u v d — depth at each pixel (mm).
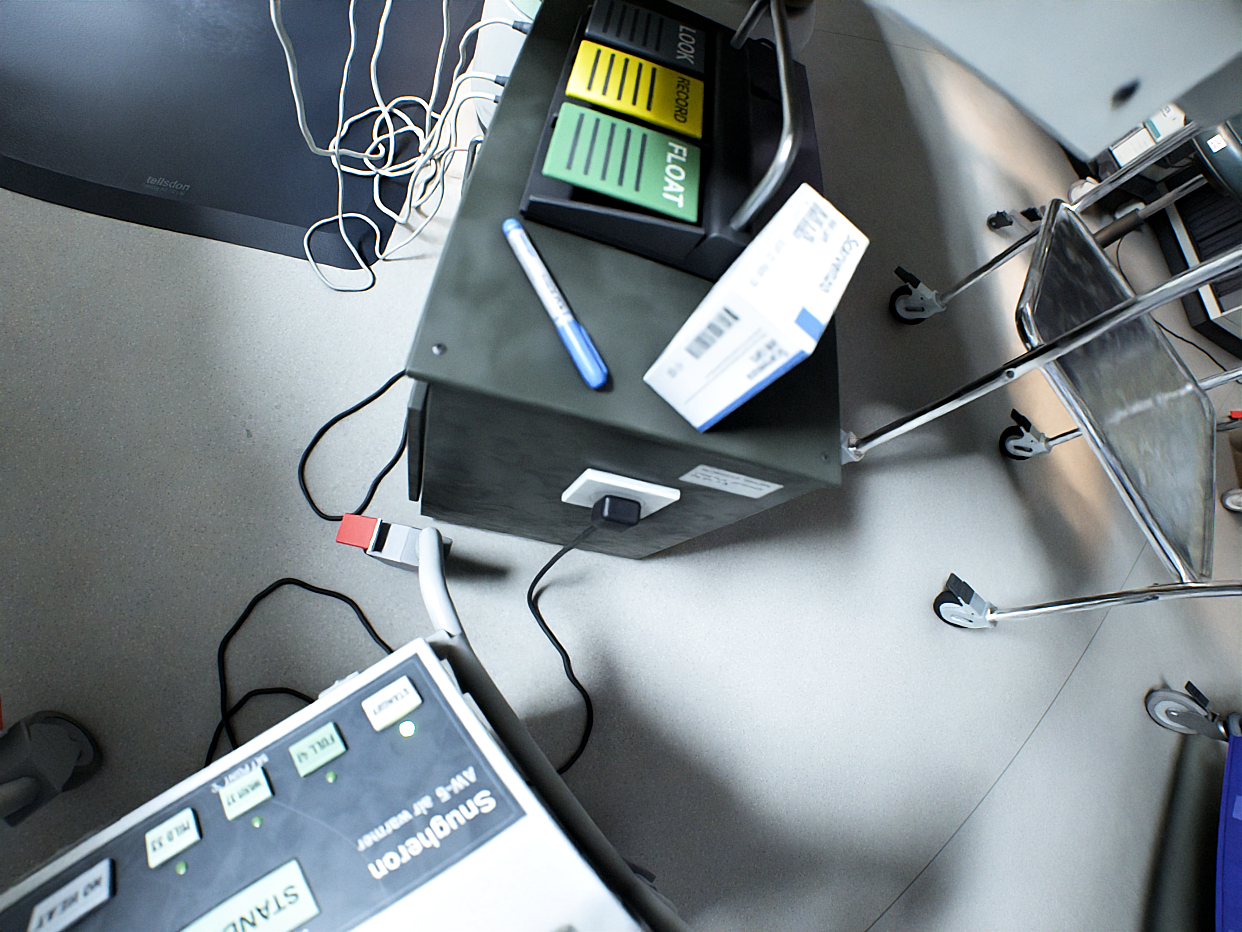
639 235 385
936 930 793
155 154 724
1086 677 1105
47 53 708
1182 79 199
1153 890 995
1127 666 1183
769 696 821
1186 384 754
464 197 376
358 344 770
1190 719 1078
